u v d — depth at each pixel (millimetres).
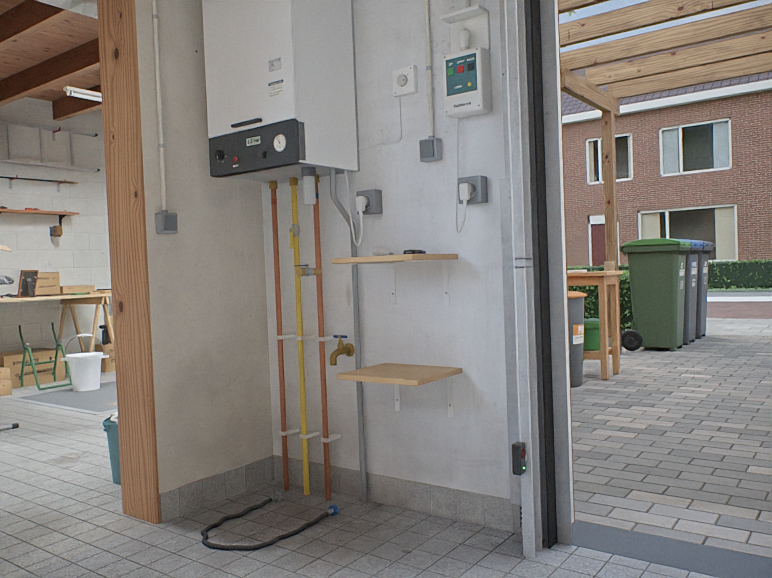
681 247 6027
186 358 2425
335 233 2510
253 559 1997
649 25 4378
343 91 2358
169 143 2380
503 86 2073
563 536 2023
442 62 2201
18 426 3947
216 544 2084
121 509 2478
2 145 5768
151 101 2323
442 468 2274
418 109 2265
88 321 6374
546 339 1989
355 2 2404
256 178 2507
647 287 6181
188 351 2432
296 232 2522
